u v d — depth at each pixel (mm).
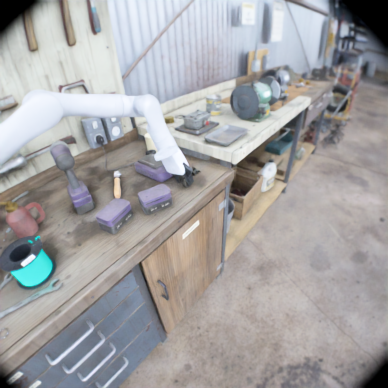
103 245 715
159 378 1138
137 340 963
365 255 1642
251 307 1424
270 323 1331
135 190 945
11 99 766
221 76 1981
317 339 1222
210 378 1124
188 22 1450
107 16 928
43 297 576
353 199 2173
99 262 662
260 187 2007
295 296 1452
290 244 1800
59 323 543
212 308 1440
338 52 4245
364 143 3156
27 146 904
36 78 825
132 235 741
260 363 1160
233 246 1665
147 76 1398
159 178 959
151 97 683
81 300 578
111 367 876
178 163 824
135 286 791
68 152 717
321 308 1366
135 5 1119
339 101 3765
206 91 1715
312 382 1047
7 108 765
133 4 1111
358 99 5107
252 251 1775
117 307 754
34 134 511
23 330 502
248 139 1080
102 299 677
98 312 684
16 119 469
